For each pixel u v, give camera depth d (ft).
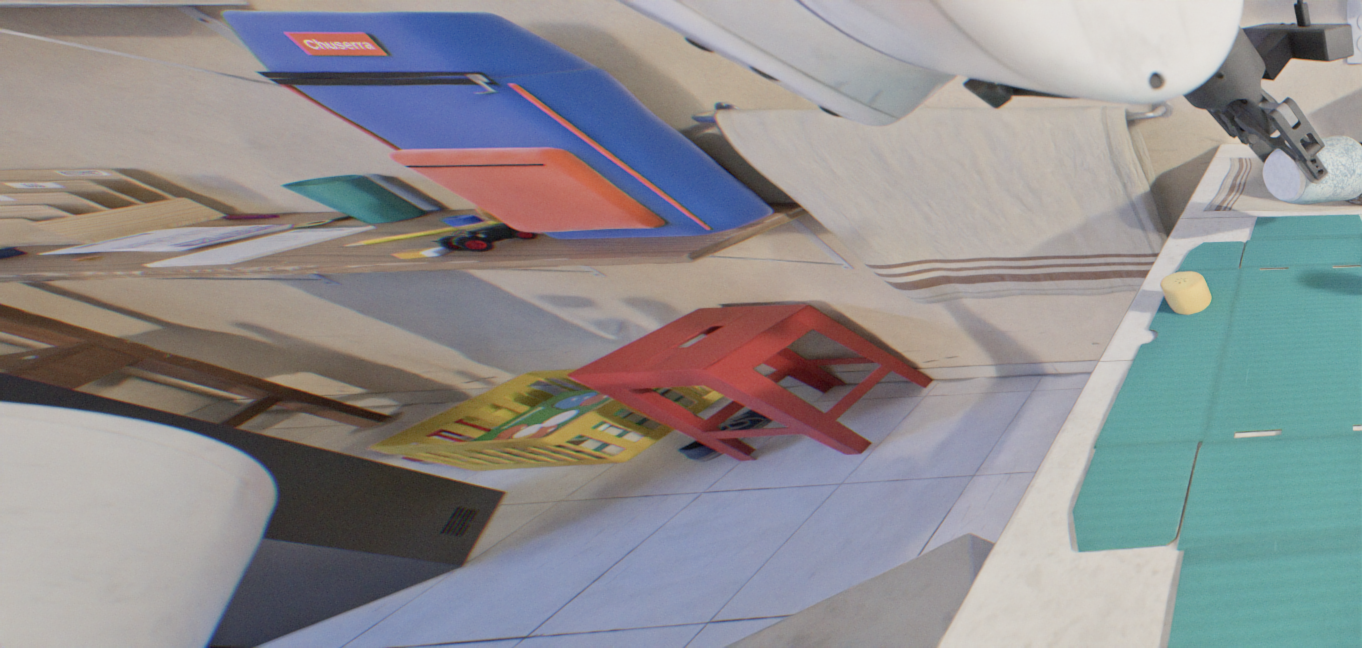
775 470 3.728
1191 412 0.988
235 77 2.141
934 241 2.983
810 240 3.258
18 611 0.377
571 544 3.209
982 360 4.501
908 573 0.903
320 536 2.658
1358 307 1.338
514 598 2.917
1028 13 0.339
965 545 0.951
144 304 3.252
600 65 2.352
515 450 3.483
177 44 2.156
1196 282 1.256
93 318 3.310
